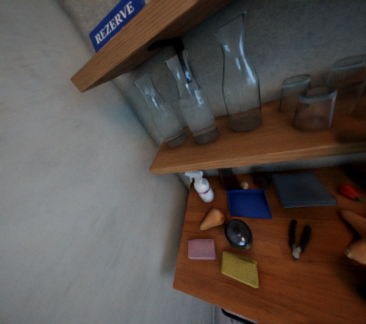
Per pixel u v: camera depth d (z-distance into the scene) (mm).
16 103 263
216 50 358
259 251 427
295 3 273
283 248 408
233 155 311
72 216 309
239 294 379
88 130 379
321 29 288
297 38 306
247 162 301
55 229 279
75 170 332
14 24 281
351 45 293
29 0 313
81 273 304
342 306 298
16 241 232
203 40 351
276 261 394
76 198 323
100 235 356
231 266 413
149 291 465
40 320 239
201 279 441
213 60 375
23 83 277
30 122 275
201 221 583
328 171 505
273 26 303
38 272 247
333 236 380
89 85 265
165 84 456
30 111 278
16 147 252
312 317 305
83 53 410
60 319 261
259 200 537
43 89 305
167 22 170
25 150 262
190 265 483
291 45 316
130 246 431
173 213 695
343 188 433
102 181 388
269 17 295
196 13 198
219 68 385
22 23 293
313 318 303
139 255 456
